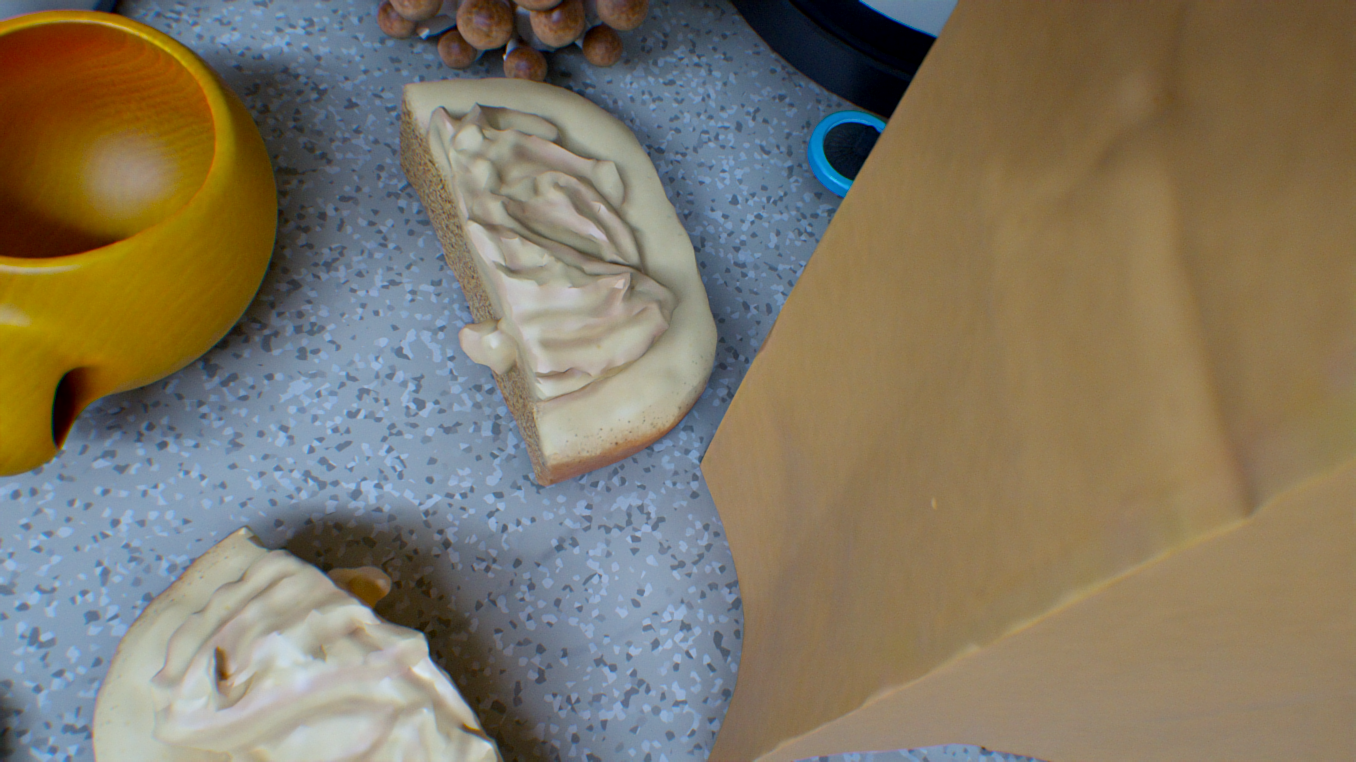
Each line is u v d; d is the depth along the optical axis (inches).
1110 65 5.15
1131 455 4.69
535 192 12.72
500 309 12.70
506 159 12.64
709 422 14.04
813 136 15.51
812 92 16.47
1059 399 5.29
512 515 13.10
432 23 15.16
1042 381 5.46
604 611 12.84
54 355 10.58
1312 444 3.71
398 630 10.14
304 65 15.04
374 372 13.49
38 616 11.73
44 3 13.12
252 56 14.95
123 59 12.36
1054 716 8.52
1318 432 3.68
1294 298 3.81
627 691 12.53
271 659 9.94
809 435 9.89
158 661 10.59
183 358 11.66
